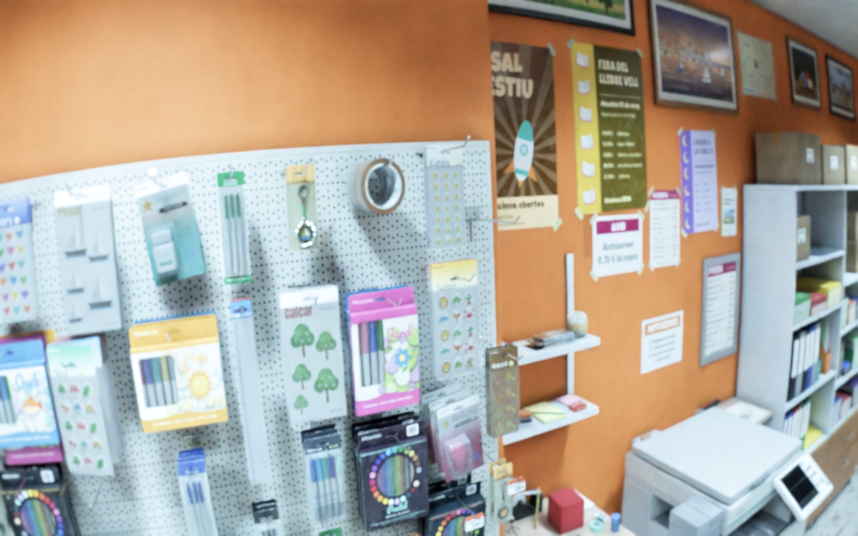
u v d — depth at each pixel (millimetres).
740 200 2531
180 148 1127
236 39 1153
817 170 2351
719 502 1676
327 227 1254
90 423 890
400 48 1316
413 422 1247
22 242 837
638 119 2172
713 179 2417
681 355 2418
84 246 911
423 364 1386
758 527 1789
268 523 1053
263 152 1177
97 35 1015
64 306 901
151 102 1088
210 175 1134
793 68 2719
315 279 1253
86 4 992
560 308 2081
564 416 1924
